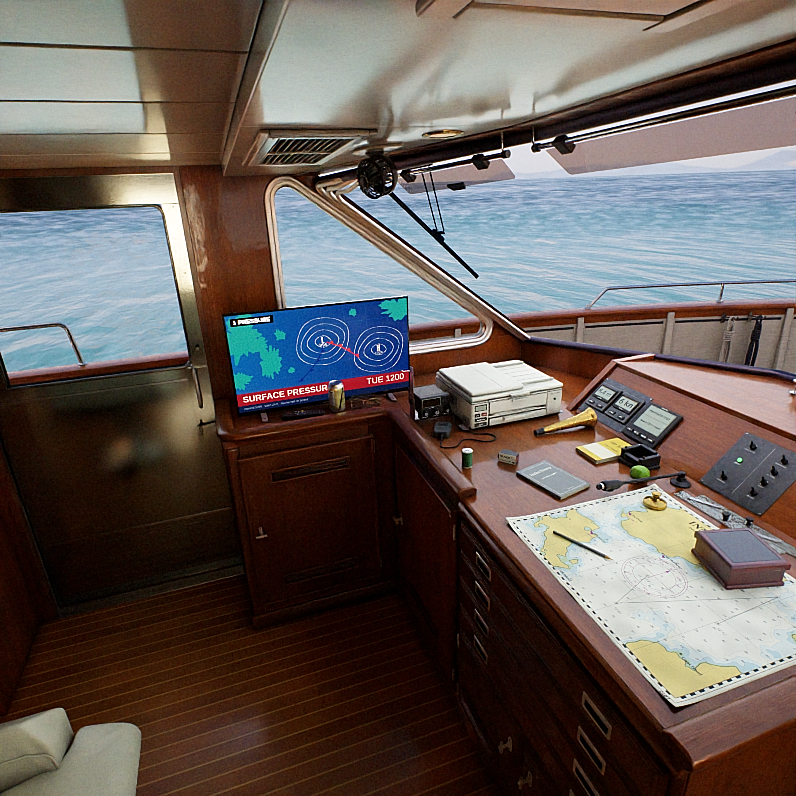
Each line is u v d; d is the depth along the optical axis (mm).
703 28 601
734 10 548
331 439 2104
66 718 1239
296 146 1386
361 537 2290
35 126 1147
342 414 2090
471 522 1489
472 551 1513
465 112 1039
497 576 1379
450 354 2596
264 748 1807
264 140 1178
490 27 560
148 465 2363
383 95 853
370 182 1495
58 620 2381
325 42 580
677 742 843
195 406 2339
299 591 2279
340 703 1954
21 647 2151
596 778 1089
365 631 2265
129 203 1997
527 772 1392
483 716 1634
